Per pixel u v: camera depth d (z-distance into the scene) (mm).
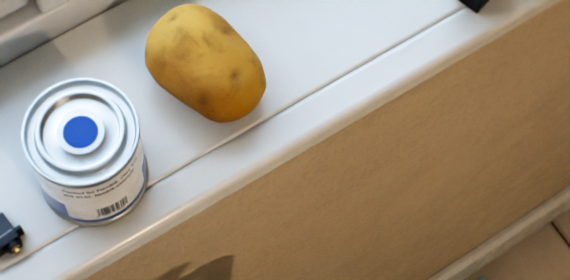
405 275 1537
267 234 980
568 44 1050
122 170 658
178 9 733
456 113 1015
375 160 986
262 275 1086
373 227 1190
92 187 653
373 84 762
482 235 1642
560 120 1308
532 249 1819
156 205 719
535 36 963
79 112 669
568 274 1801
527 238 1827
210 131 742
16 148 732
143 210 717
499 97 1058
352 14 785
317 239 1094
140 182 703
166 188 724
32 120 668
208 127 744
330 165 922
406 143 999
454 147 1113
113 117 669
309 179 920
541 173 1516
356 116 762
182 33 714
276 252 1046
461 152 1147
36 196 718
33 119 668
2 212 700
